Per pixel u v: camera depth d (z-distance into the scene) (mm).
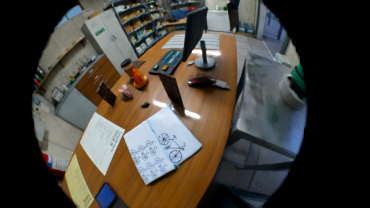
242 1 1596
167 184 210
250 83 266
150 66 537
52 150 452
